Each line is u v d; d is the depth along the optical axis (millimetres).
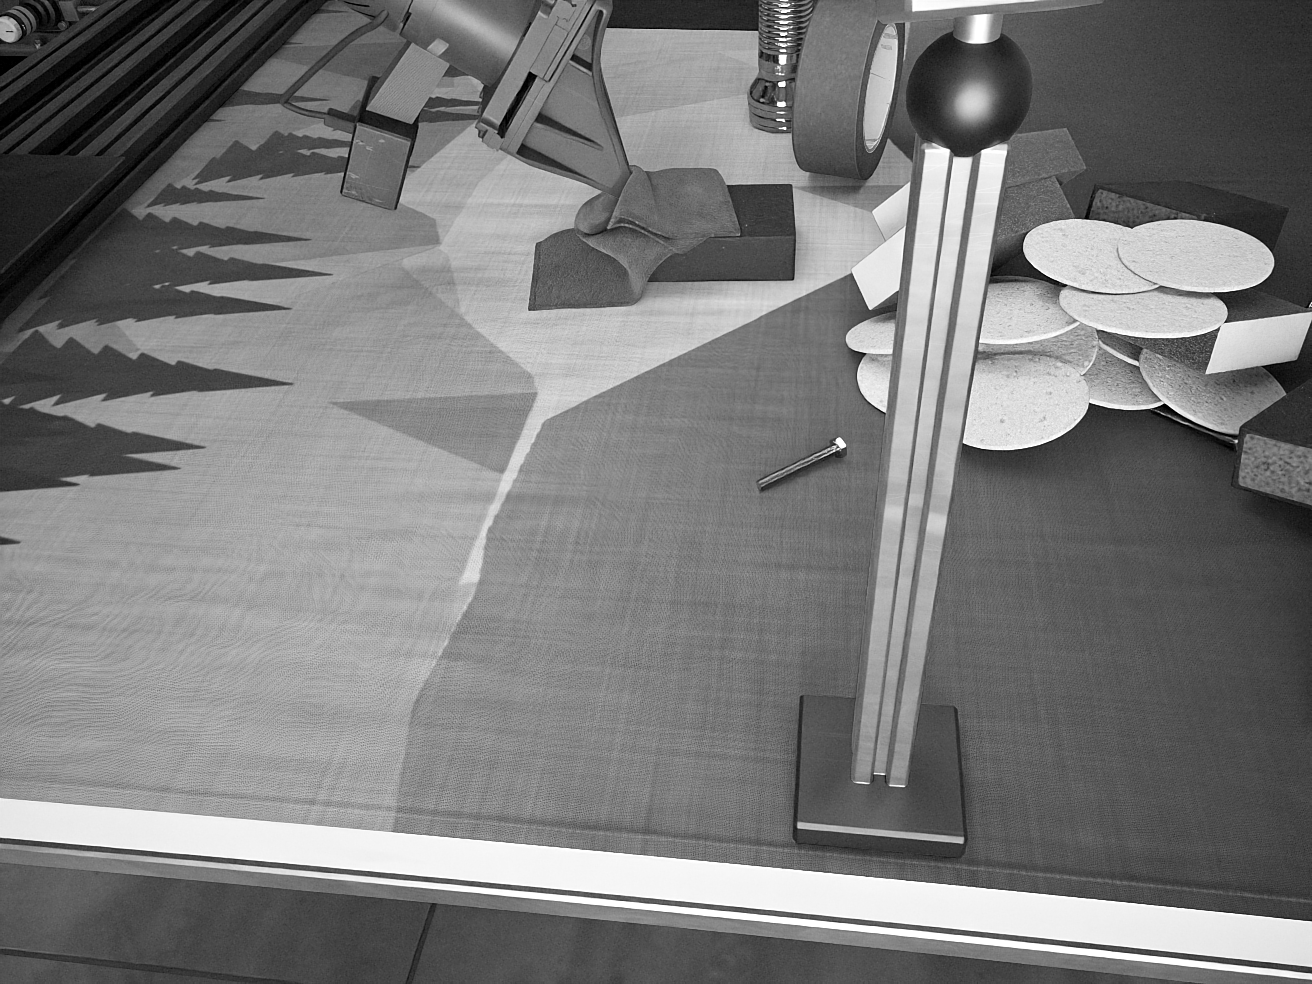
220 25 1069
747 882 419
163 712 475
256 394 641
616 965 1207
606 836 423
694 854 416
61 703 481
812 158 769
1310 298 669
